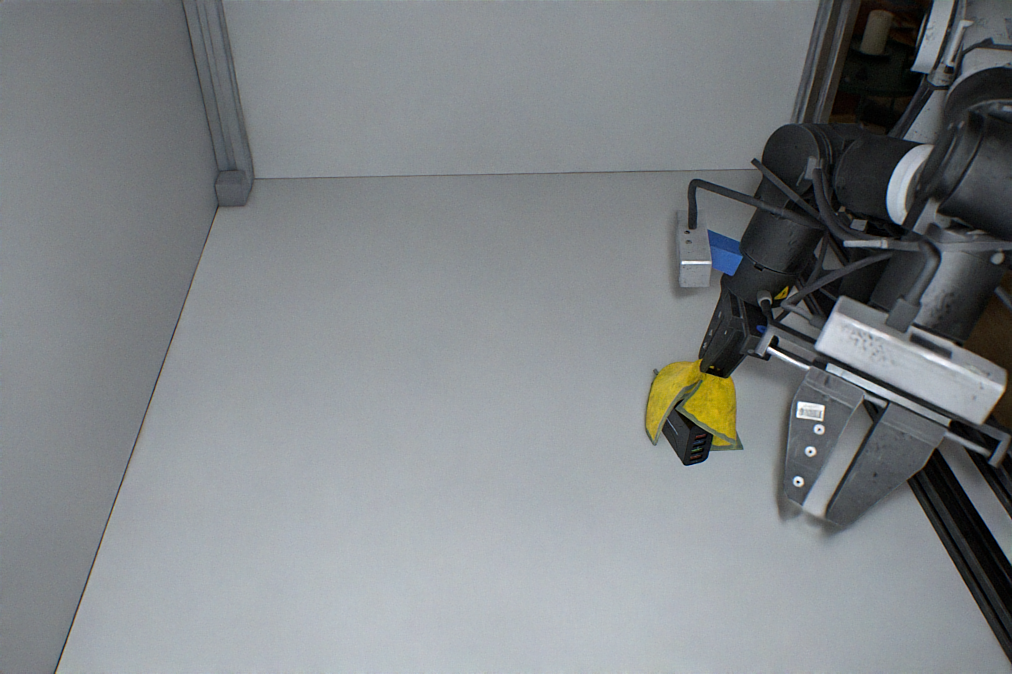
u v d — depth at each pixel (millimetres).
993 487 835
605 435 886
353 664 684
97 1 804
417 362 968
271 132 1237
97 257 784
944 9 657
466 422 896
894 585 752
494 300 1060
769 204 671
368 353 978
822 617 726
